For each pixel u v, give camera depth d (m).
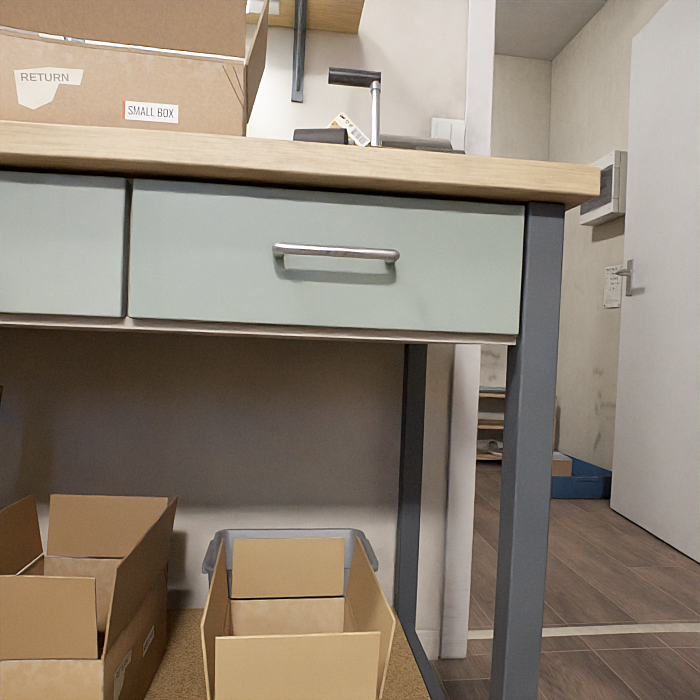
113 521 0.920
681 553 1.863
